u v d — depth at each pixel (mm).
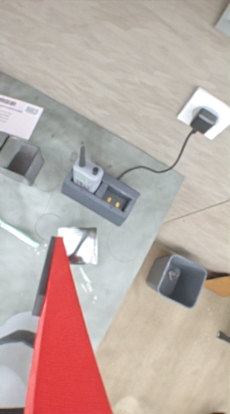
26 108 562
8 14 375
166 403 1242
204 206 685
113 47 350
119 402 1208
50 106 575
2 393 216
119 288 500
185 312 1392
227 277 1193
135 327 1327
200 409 1256
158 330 1342
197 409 1254
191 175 574
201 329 1382
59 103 581
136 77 386
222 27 232
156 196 564
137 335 1317
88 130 576
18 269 476
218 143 424
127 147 582
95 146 569
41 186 524
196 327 1380
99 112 539
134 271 514
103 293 493
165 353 1316
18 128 546
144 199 557
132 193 497
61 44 397
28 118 557
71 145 559
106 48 359
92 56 390
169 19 264
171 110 415
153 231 542
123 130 555
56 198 524
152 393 1247
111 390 1220
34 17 360
